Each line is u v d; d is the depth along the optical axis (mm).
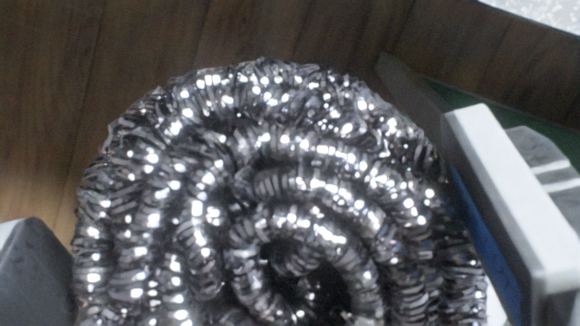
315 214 85
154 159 87
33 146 1217
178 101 92
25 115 1193
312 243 84
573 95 1157
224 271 90
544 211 70
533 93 1156
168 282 83
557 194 76
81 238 93
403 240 86
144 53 1142
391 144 94
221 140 84
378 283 84
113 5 1111
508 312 81
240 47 1133
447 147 94
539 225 68
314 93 91
